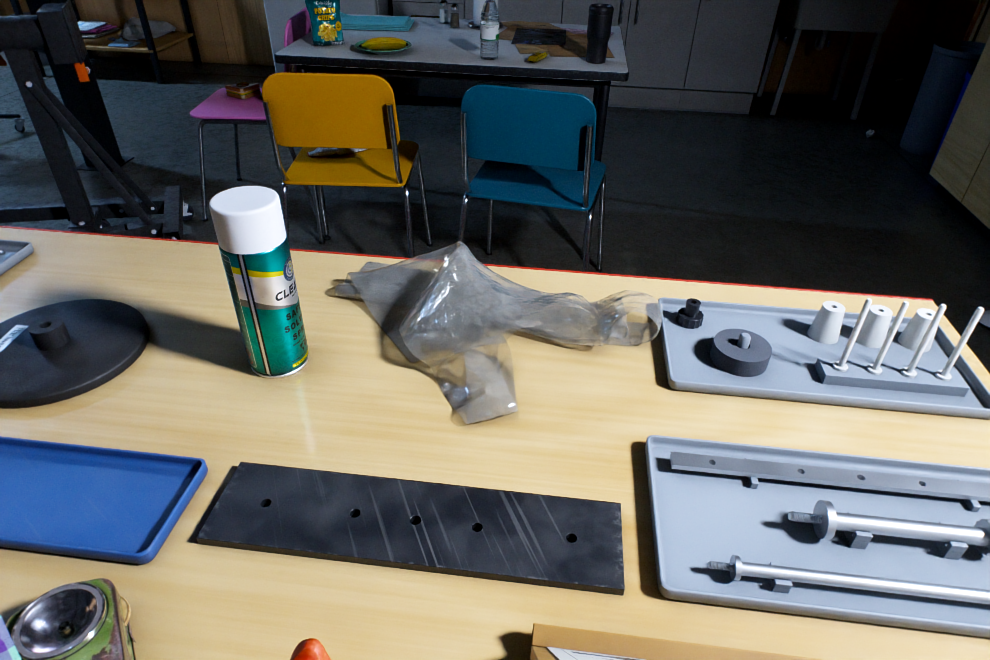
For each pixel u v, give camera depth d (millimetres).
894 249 2748
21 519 520
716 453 592
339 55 2247
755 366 674
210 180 3190
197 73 4733
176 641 446
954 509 546
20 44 2107
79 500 536
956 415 641
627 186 3228
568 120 1789
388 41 2289
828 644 453
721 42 3918
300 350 671
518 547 503
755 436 617
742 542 515
